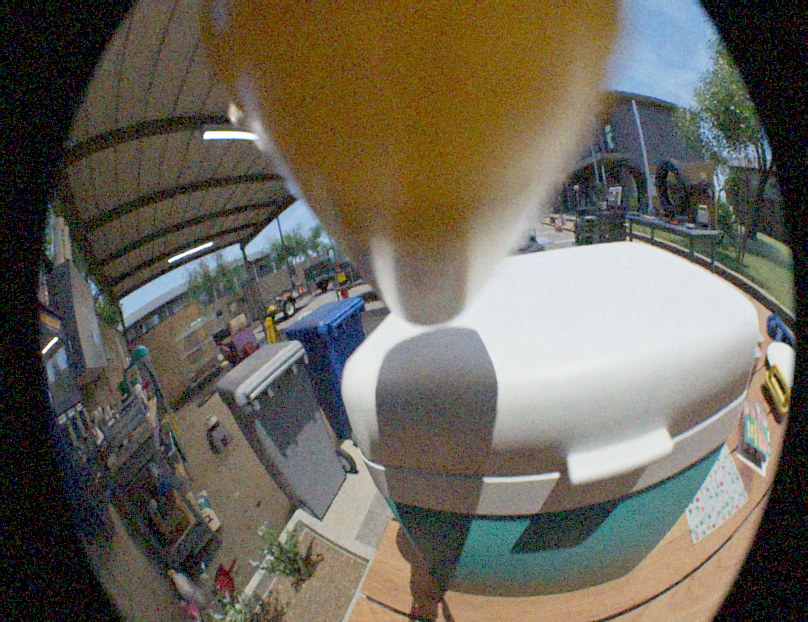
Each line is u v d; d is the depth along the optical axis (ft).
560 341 0.315
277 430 3.026
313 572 1.562
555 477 0.293
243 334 9.262
